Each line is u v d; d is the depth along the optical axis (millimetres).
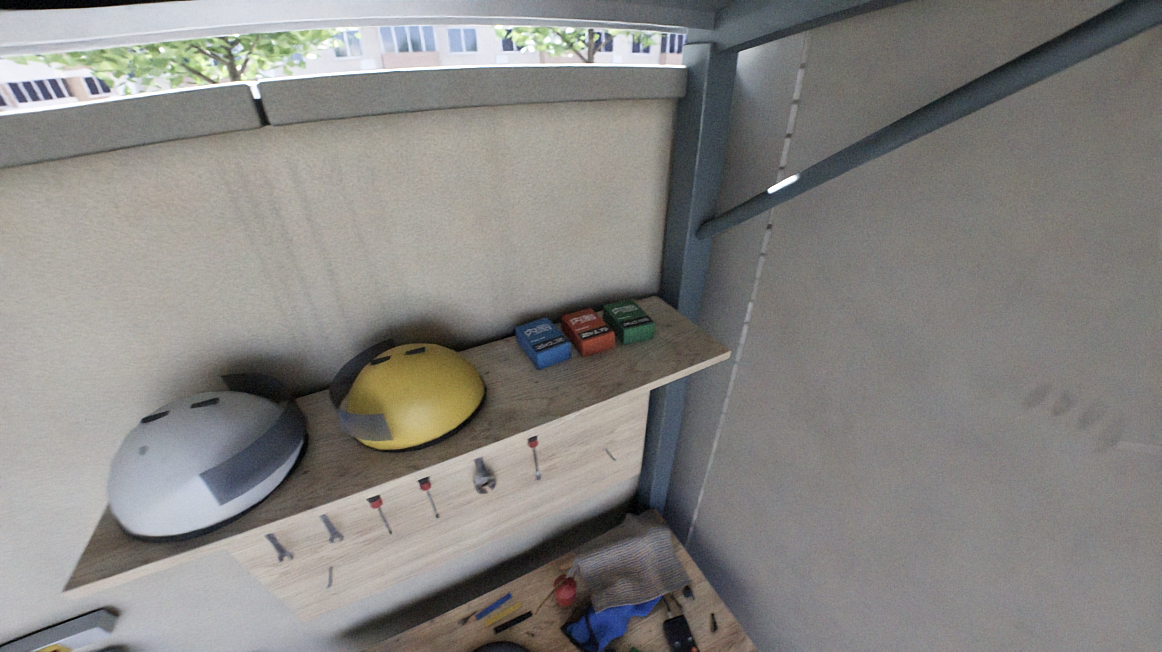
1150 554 387
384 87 538
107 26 348
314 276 647
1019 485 512
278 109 492
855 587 831
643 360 791
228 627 909
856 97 603
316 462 583
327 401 697
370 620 1160
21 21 316
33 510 578
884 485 723
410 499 935
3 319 459
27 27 319
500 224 761
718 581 1381
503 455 1012
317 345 703
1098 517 429
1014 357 493
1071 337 429
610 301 988
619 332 839
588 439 1148
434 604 1274
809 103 678
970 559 593
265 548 803
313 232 616
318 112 515
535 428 647
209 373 633
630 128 790
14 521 570
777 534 1039
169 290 552
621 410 1155
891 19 522
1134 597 405
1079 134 379
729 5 633
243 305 613
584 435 1130
